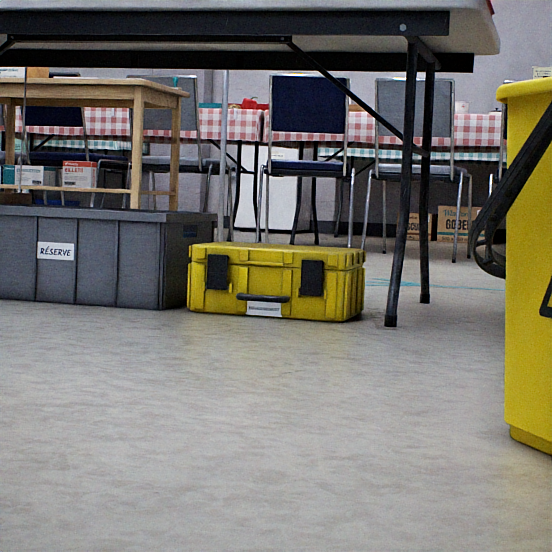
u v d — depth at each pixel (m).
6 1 2.601
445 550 0.899
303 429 1.342
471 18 2.459
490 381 1.767
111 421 1.341
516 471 1.176
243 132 5.973
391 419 1.426
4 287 2.703
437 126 5.201
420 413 1.475
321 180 8.692
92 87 4.682
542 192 1.249
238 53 3.197
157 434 1.280
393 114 5.249
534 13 8.201
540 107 1.251
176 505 0.994
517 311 1.306
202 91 8.671
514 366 1.314
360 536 0.926
